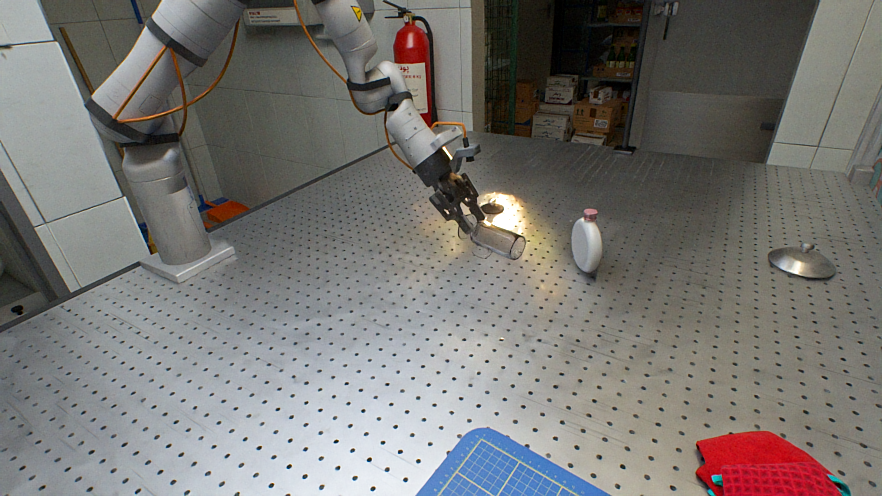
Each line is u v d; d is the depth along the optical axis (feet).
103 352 2.256
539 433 1.736
